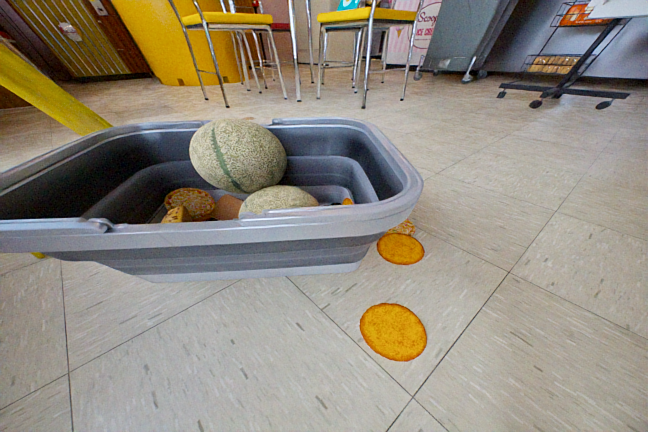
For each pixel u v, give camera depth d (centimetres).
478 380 24.7
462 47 172.5
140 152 37.0
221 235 17.0
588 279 34.8
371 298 32.7
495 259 38.2
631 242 40.9
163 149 38.5
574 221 45.8
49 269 37.8
